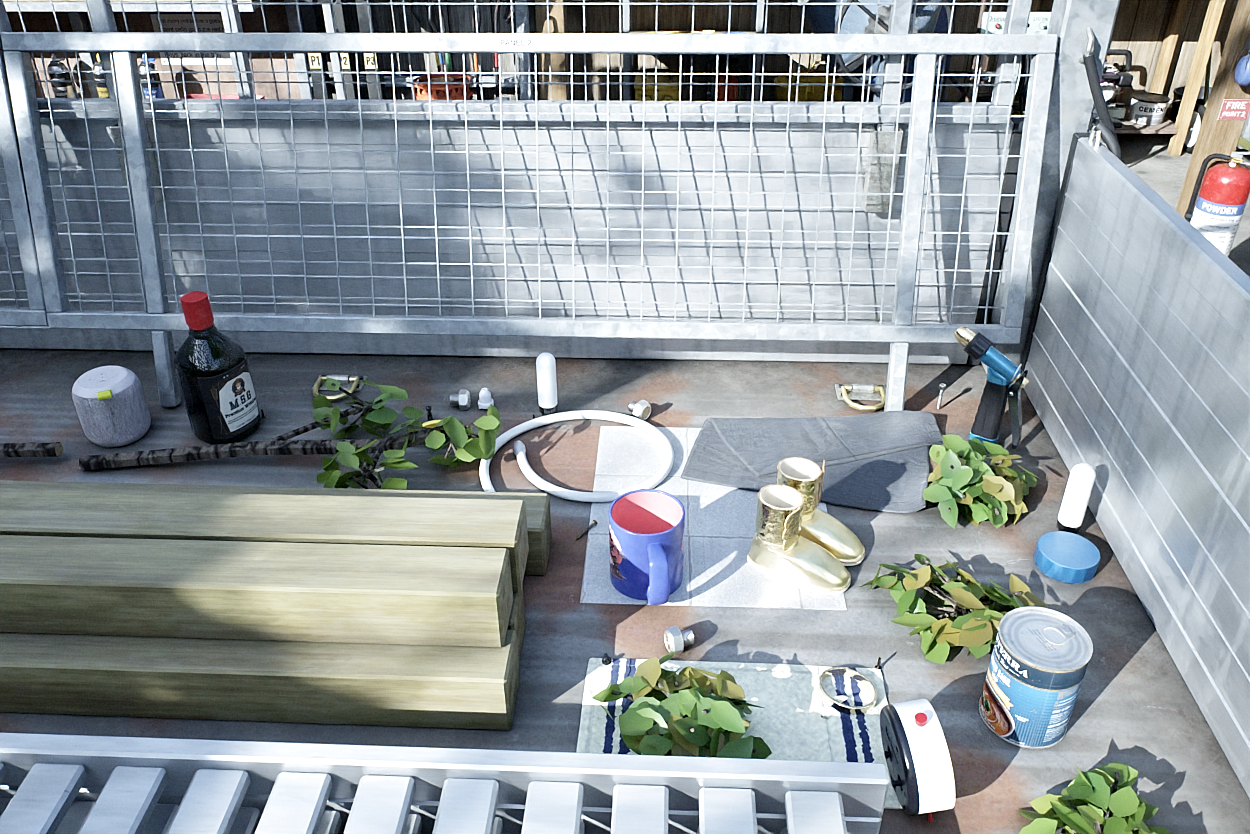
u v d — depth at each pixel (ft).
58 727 3.516
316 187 5.194
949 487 4.423
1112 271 4.284
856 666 3.719
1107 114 4.593
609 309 5.471
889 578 3.983
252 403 4.976
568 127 4.960
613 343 5.577
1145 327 3.979
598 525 4.416
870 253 5.226
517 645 3.685
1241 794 3.246
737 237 5.223
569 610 3.979
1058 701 3.282
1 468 4.822
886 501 4.519
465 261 5.370
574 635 3.864
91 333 5.708
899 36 4.517
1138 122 18.529
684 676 3.521
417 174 5.127
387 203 5.215
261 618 3.448
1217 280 3.448
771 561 4.092
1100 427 4.378
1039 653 3.278
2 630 3.543
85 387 4.801
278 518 3.687
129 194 4.938
